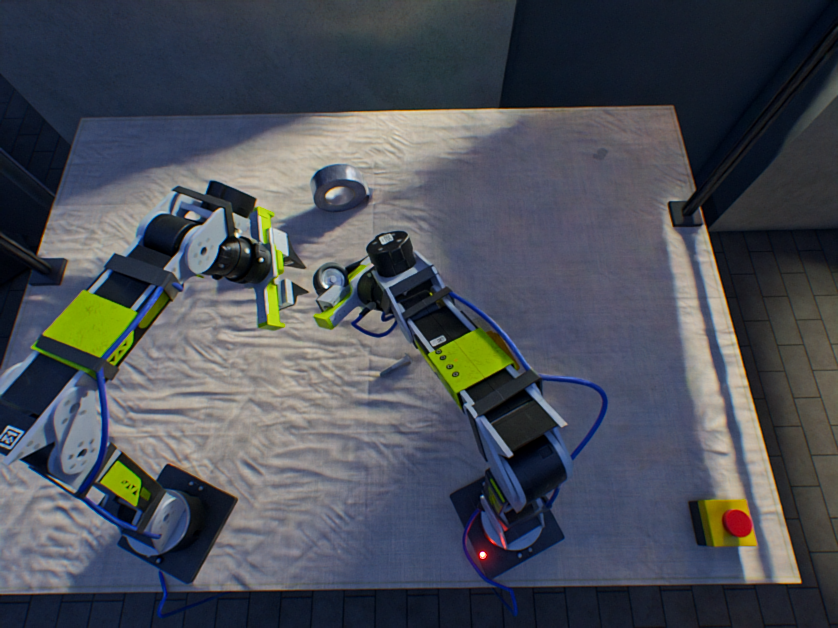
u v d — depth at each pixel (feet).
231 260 2.169
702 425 2.955
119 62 4.163
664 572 2.663
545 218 3.517
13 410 1.528
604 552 2.703
